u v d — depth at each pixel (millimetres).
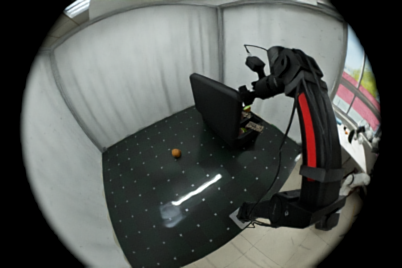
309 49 313
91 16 360
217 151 677
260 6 362
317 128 86
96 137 635
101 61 427
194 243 314
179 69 796
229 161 620
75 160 341
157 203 459
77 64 318
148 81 708
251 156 627
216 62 947
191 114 964
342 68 174
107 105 609
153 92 778
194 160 643
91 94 489
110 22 311
